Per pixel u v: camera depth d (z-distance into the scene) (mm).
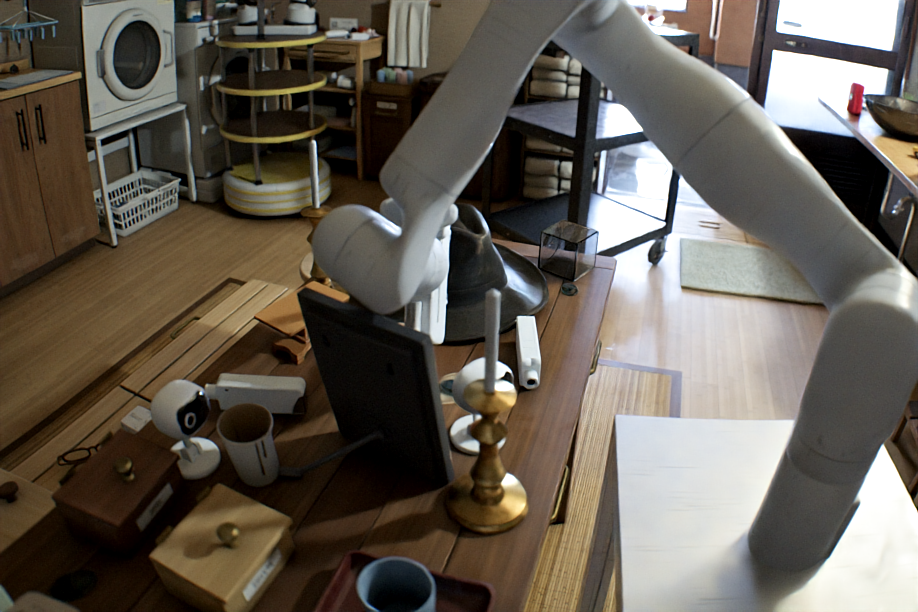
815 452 482
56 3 2066
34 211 1935
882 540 551
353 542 523
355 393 591
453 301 940
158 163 3031
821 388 470
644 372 2024
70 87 2063
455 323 912
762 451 710
